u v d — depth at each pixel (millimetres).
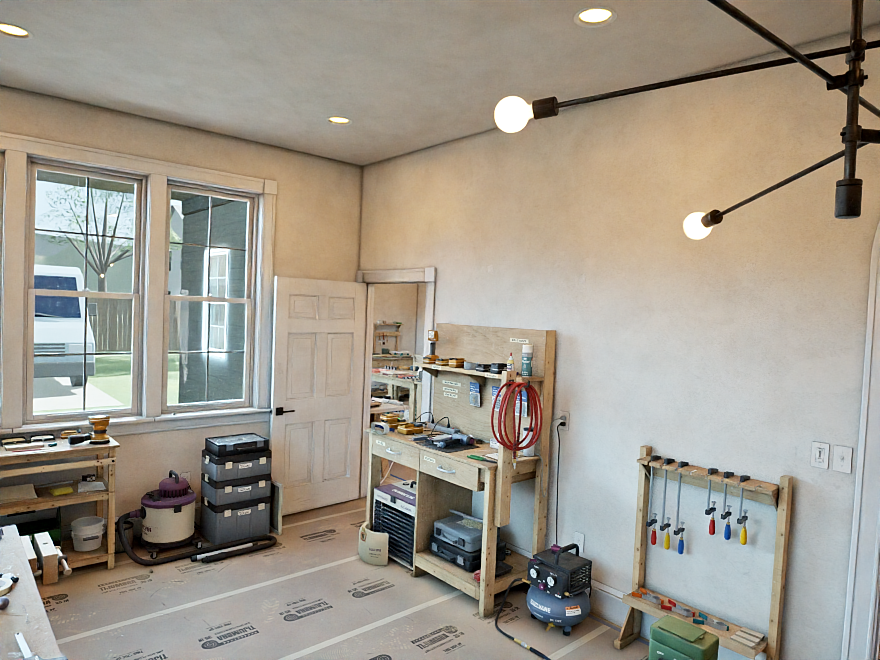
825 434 2637
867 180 2520
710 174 3042
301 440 5039
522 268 4007
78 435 3746
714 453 3016
